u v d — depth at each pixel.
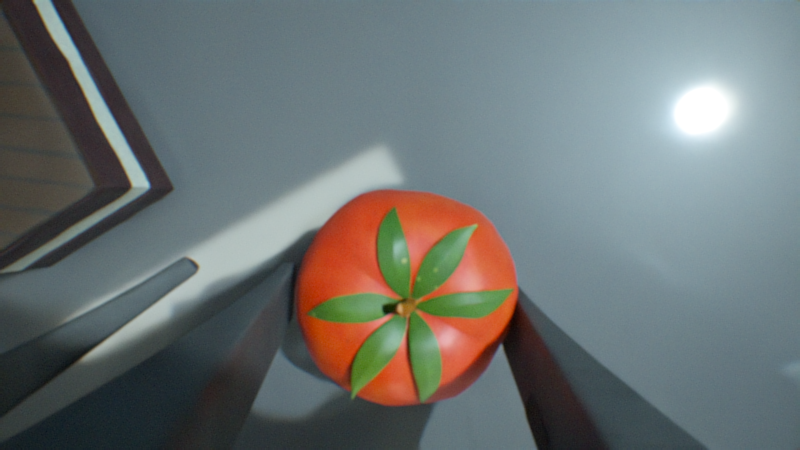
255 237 0.169
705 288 0.161
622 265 0.163
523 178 0.164
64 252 0.166
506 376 0.166
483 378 0.166
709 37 0.159
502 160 0.164
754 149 0.159
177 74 0.170
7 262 0.145
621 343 0.163
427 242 0.125
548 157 0.163
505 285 0.130
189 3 0.169
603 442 0.079
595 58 0.161
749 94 0.159
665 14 0.160
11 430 0.177
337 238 0.129
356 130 0.167
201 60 0.169
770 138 0.159
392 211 0.128
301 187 0.168
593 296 0.164
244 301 0.118
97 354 0.174
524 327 0.127
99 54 0.169
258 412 0.171
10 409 0.079
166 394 0.079
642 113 0.161
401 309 0.116
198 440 0.077
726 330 0.161
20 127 0.130
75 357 0.085
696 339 0.162
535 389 0.113
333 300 0.123
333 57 0.166
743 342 0.161
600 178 0.162
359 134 0.167
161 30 0.169
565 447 0.092
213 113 0.169
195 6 0.169
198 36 0.169
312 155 0.168
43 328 0.175
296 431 0.170
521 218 0.164
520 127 0.163
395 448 0.169
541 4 0.162
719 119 0.160
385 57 0.165
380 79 0.166
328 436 0.170
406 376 0.126
